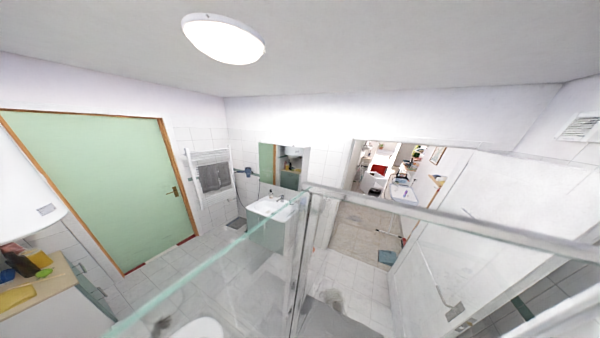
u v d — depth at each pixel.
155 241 1.867
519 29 0.448
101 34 0.608
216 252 2.025
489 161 0.863
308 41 0.573
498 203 0.743
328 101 1.413
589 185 0.473
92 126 1.214
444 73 0.800
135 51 0.747
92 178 1.289
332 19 0.450
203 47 0.553
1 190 0.684
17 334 0.839
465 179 1.010
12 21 0.554
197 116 1.782
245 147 2.129
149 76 1.184
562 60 0.605
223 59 0.622
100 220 1.400
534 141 0.881
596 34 0.450
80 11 0.479
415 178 2.901
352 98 1.315
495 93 0.949
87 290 1.054
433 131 1.152
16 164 0.733
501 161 0.790
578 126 0.683
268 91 1.476
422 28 0.467
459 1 0.366
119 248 1.578
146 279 1.637
